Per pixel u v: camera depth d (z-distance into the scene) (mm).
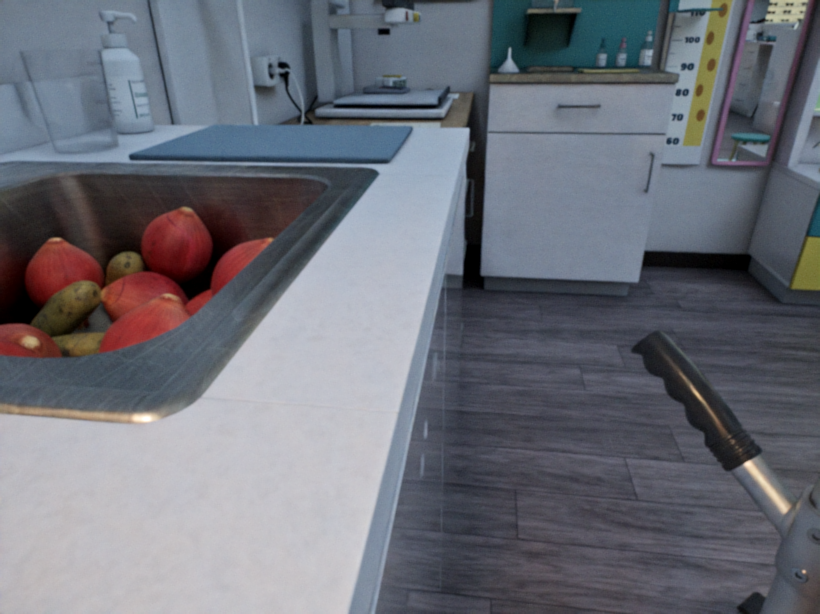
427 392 375
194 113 1136
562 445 1513
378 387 230
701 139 2362
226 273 438
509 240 2258
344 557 156
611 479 1397
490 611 1081
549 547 1214
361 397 224
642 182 2087
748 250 2559
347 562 154
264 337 270
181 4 1070
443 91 1755
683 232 2569
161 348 256
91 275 556
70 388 227
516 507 1317
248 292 311
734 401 1685
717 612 1075
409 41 2358
